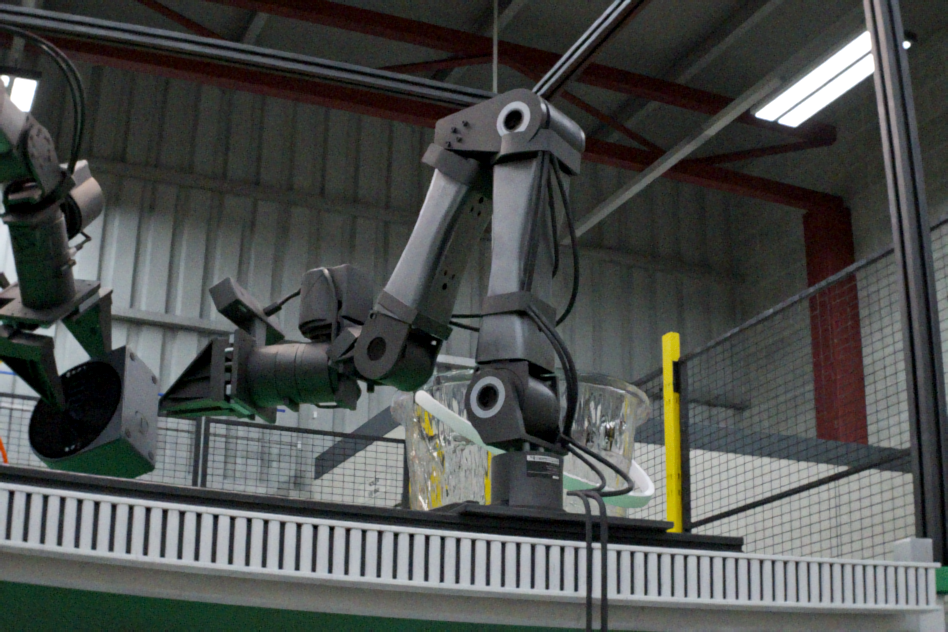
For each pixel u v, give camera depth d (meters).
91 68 9.716
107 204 9.479
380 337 1.335
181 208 9.701
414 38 9.127
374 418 8.327
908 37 7.177
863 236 9.910
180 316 9.324
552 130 1.287
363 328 1.348
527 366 1.226
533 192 1.274
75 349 9.053
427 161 1.340
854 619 1.208
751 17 8.969
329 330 1.392
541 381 1.258
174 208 9.642
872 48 1.456
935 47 9.337
